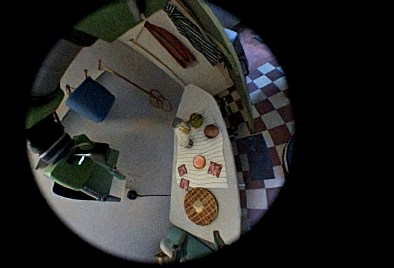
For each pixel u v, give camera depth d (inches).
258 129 29.18
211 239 7.75
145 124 25.55
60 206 7.63
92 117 13.66
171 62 43.24
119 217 12.57
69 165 3.98
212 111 18.52
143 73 34.24
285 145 16.99
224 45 11.47
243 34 45.64
